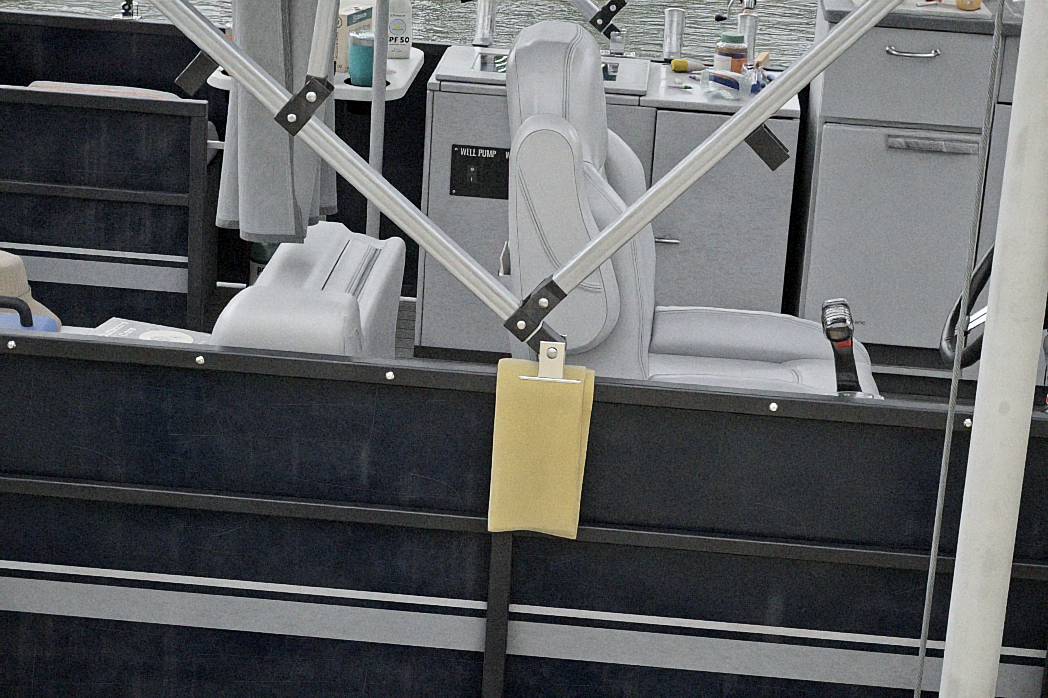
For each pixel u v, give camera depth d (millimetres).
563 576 3661
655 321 4297
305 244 4124
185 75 3431
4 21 6038
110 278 5343
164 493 3645
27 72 6075
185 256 5317
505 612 3658
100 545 3701
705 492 3605
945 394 5707
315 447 3628
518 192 3767
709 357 4260
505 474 3554
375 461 3628
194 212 5259
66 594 3729
